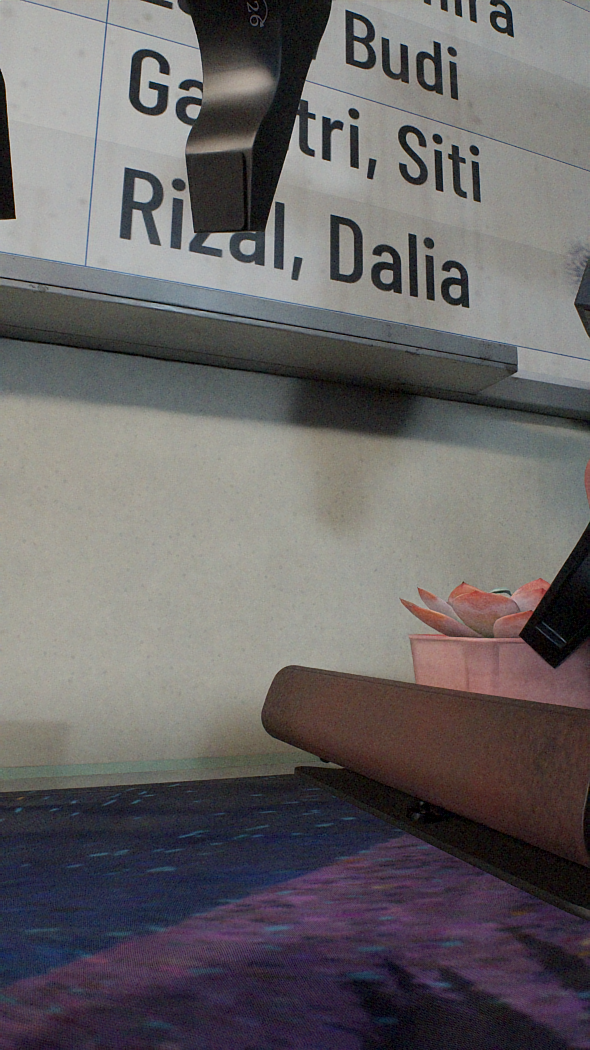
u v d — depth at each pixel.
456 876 0.182
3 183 0.104
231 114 0.171
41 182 0.350
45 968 0.130
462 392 0.423
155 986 0.125
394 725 0.202
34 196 0.347
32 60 0.357
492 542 0.435
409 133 0.442
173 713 0.349
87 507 0.349
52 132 0.355
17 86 0.352
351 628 0.391
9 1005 0.116
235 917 0.156
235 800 0.259
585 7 0.528
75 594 0.340
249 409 0.389
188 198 0.378
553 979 0.128
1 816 0.231
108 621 0.344
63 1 0.368
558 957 0.137
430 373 0.390
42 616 0.333
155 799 0.259
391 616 0.402
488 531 0.435
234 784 0.285
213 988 0.124
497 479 0.443
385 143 0.434
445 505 0.426
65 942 0.141
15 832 0.214
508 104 0.479
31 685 0.327
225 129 0.168
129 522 0.355
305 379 0.404
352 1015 0.116
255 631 0.371
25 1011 0.115
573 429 0.473
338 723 0.231
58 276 0.299
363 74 0.436
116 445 0.359
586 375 0.467
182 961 0.134
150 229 0.368
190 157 0.172
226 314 0.326
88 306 0.309
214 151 0.169
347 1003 0.120
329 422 0.406
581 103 0.508
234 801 0.258
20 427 0.343
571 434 0.472
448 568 0.420
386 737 0.203
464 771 0.168
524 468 0.453
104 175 0.362
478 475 0.439
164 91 0.383
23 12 0.359
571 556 0.231
